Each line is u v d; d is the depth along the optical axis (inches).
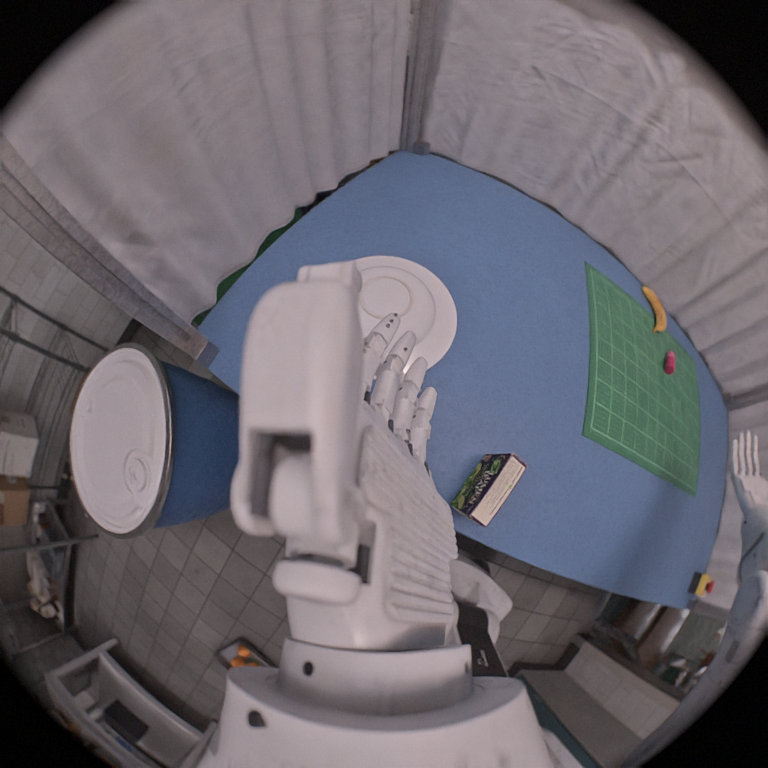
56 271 20.20
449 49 8.70
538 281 15.91
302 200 16.86
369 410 3.69
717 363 13.82
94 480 12.57
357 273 2.72
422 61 10.16
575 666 22.06
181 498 15.63
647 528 10.54
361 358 2.01
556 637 30.11
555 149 13.50
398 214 17.24
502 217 17.95
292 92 8.18
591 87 5.72
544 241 17.44
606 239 17.77
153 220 7.65
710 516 9.68
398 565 2.03
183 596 32.08
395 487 2.79
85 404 14.23
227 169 9.58
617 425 12.82
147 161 5.48
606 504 11.39
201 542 36.45
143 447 13.92
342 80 9.81
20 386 18.23
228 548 36.65
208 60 3.41
